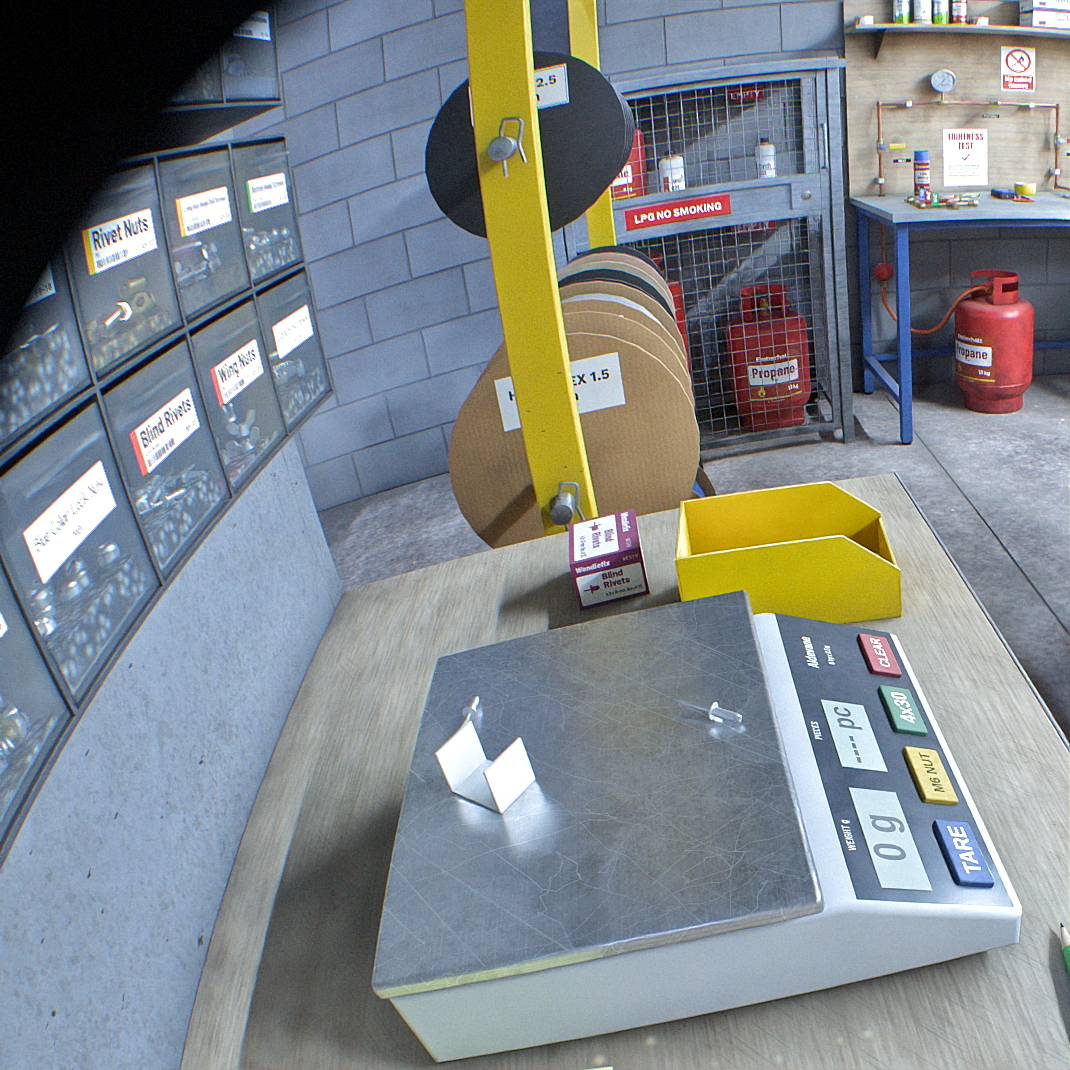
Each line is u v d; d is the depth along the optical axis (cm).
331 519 319.0
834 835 43.9
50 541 23.7
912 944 43.6
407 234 266.3
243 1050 40.6
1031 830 53.7
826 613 69.1
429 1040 38.8
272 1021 42.3
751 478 308.2
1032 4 256.6
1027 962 46.8
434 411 320.6
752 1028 43.9
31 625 22.7
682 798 43.4
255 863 51.6
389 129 233.1
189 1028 41.2
